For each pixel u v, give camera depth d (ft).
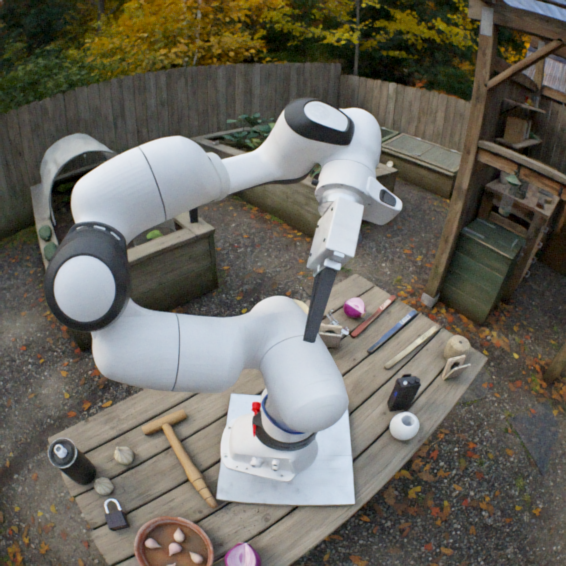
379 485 2.235
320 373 1.535
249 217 11.338
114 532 1.731
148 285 6.883
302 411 1.447
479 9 4.110
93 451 2.260
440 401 2.864
